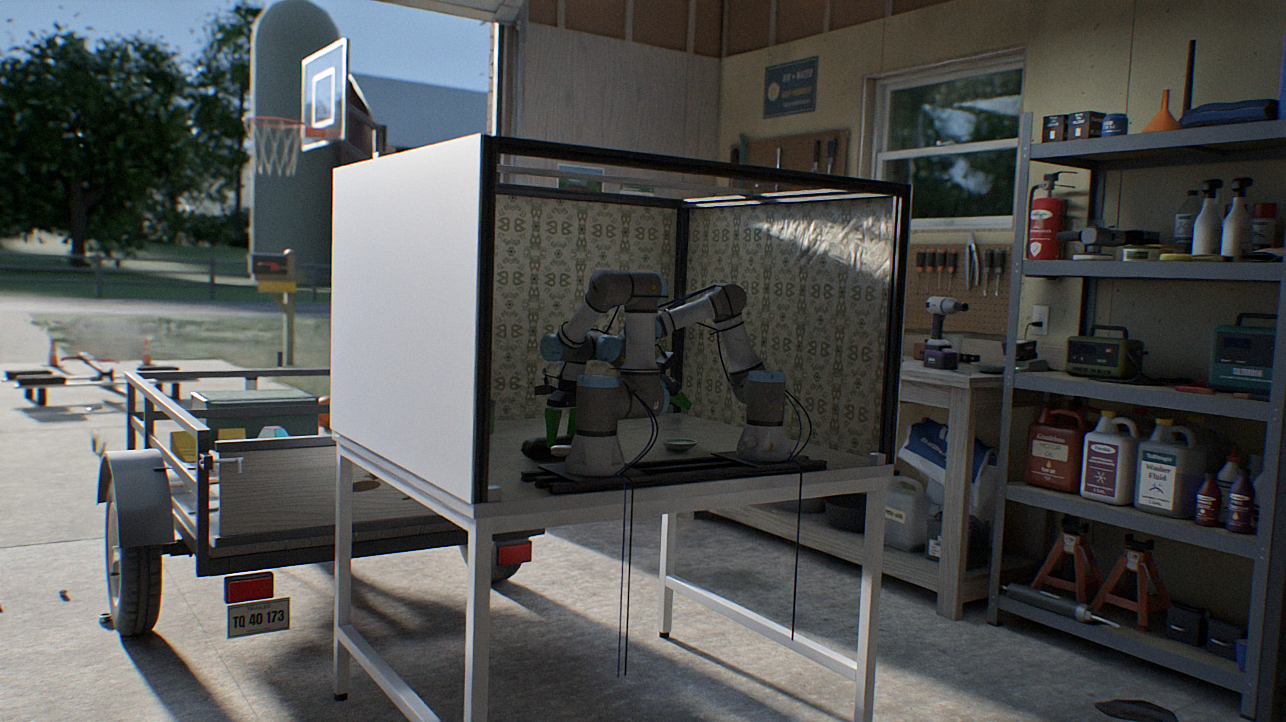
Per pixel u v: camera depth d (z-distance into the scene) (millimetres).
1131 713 2922
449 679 2973
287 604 2881
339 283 2660
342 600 2772
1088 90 3798
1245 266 2904
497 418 3022
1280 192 3247
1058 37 3899
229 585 2776
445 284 2027
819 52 4992
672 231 3298
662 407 2233
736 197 3034
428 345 2112
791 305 2874
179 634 3242
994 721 2835
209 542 2828
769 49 5303
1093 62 3779
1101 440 3337
